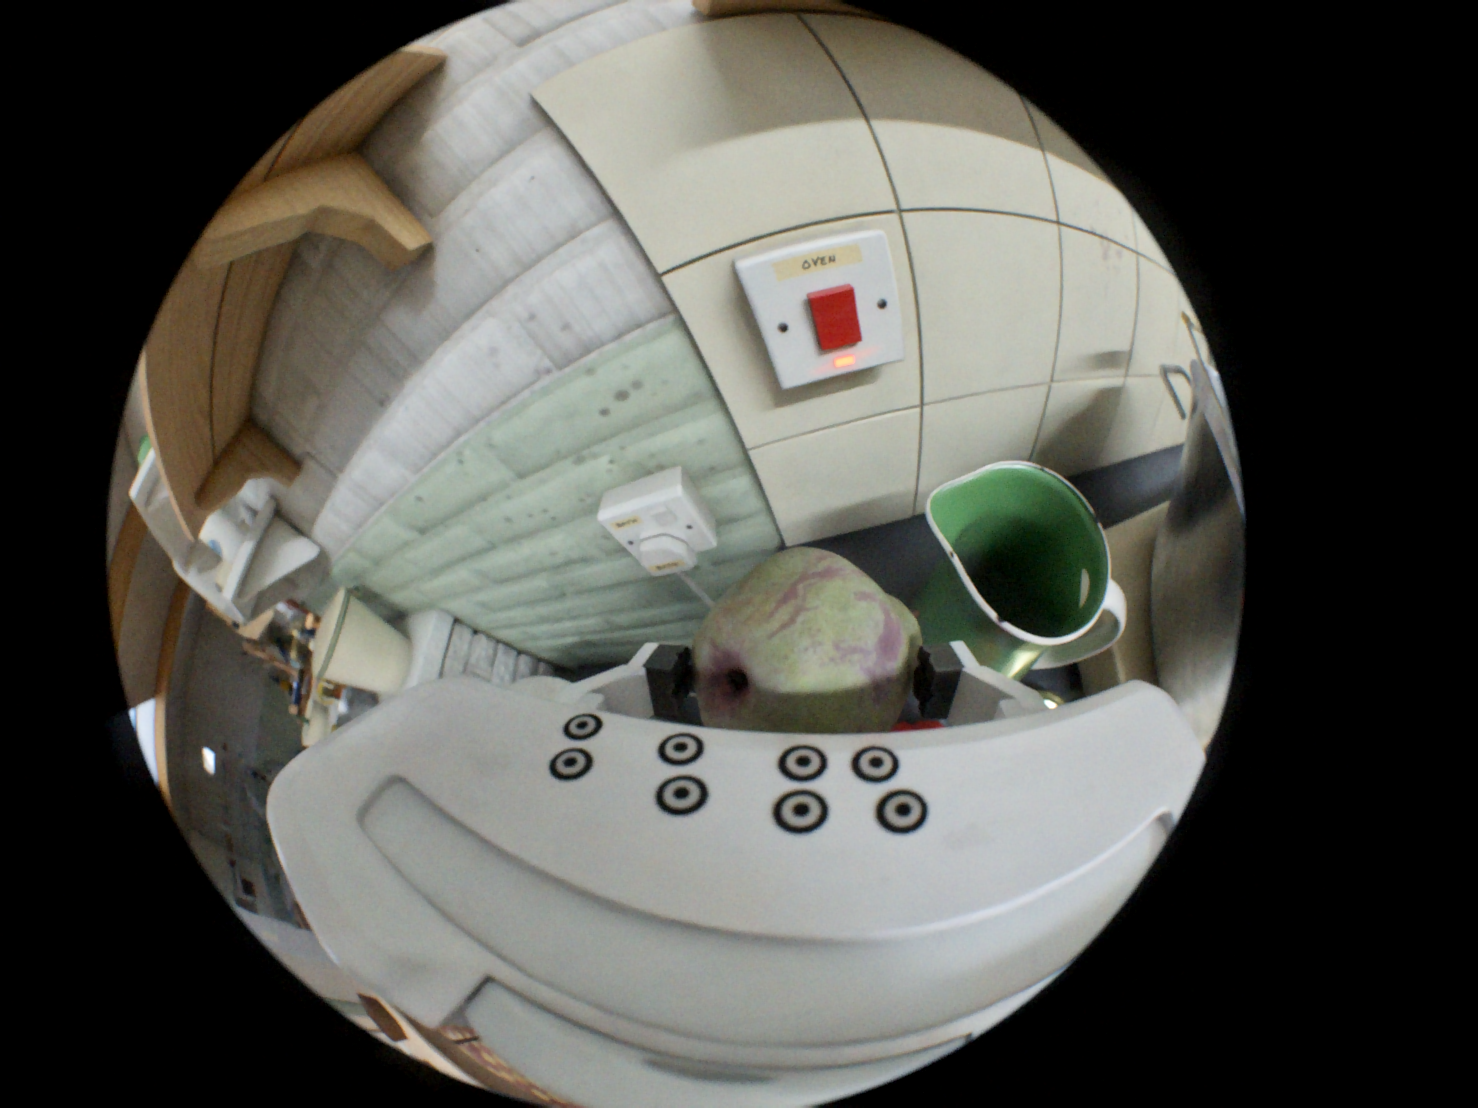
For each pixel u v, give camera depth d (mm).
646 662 104
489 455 298
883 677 79
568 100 63
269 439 223
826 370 183
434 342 193
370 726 54
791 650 80
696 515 308
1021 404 188
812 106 61
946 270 126
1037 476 123
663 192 119
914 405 219
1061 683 169
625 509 304
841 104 55
